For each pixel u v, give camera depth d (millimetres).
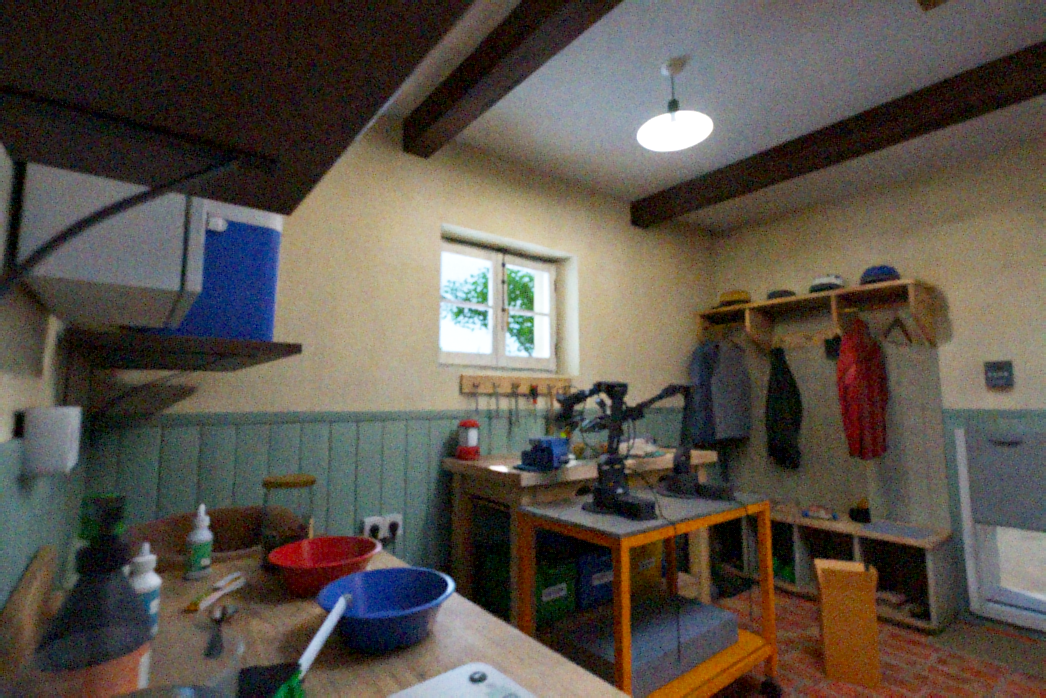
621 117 2331
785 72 2011
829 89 2120
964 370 2714
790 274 3472
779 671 2151
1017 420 2535
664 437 3353
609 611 2166
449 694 468
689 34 1803
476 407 2414
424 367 2332
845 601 2085
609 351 3105
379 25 267
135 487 1652
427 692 471
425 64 1963
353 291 2156
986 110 2015
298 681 450
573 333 2986
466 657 571
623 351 3186
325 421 2035
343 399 2095
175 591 767
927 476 2788
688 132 2004
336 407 2074
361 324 2166
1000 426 2583
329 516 2015
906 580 2833
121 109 345
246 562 904
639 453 2357
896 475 2900
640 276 3348
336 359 2089
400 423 2229
